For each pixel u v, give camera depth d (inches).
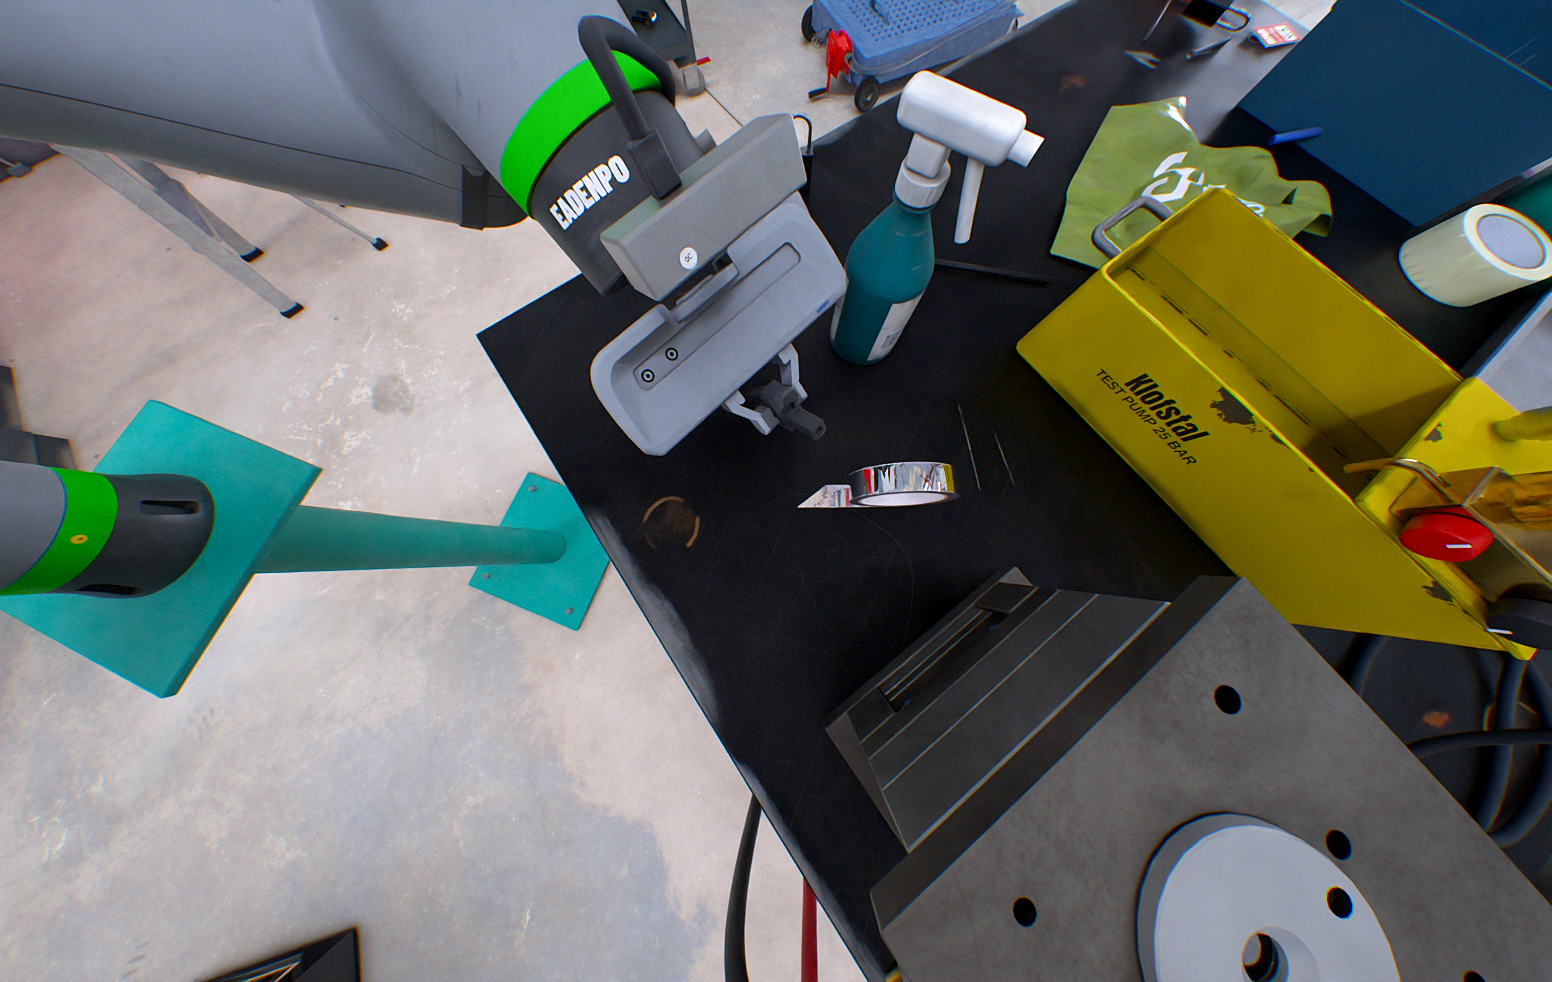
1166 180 17.61
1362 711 6.36
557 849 41.28
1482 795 12.50
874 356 16.02
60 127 6.23
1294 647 6.63
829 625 14.30
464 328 57.55
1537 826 12.35
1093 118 20.51
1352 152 18.72
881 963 11.82
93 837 41.90
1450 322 17.19
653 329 8.22
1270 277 13.36
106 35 5.76
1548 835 12.28
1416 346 11.54
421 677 45.68
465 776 43.08
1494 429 10.52
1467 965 5.49
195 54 6.27
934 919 5.77
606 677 45.44
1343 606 11.90
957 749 8.02
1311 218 15.44
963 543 14.97
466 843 41.50
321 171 7.97
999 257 18.28
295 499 17.71
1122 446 15.25
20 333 58.80
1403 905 5.69
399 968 38.84
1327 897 5.60
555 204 6.84
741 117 67.63
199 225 48.51
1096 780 6.18
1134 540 14.91
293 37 6.83
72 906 40.31
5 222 64.71
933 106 8.04
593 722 44.28
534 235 61.70
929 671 11.96
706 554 15.00
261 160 7.48
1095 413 15.39
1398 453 10.54
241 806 42.55
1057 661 8.32
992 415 16.27
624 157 6.44
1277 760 6.21
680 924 39.52
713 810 42.00
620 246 5.04
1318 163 19.63
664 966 38.67
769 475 15.75
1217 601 6.90
